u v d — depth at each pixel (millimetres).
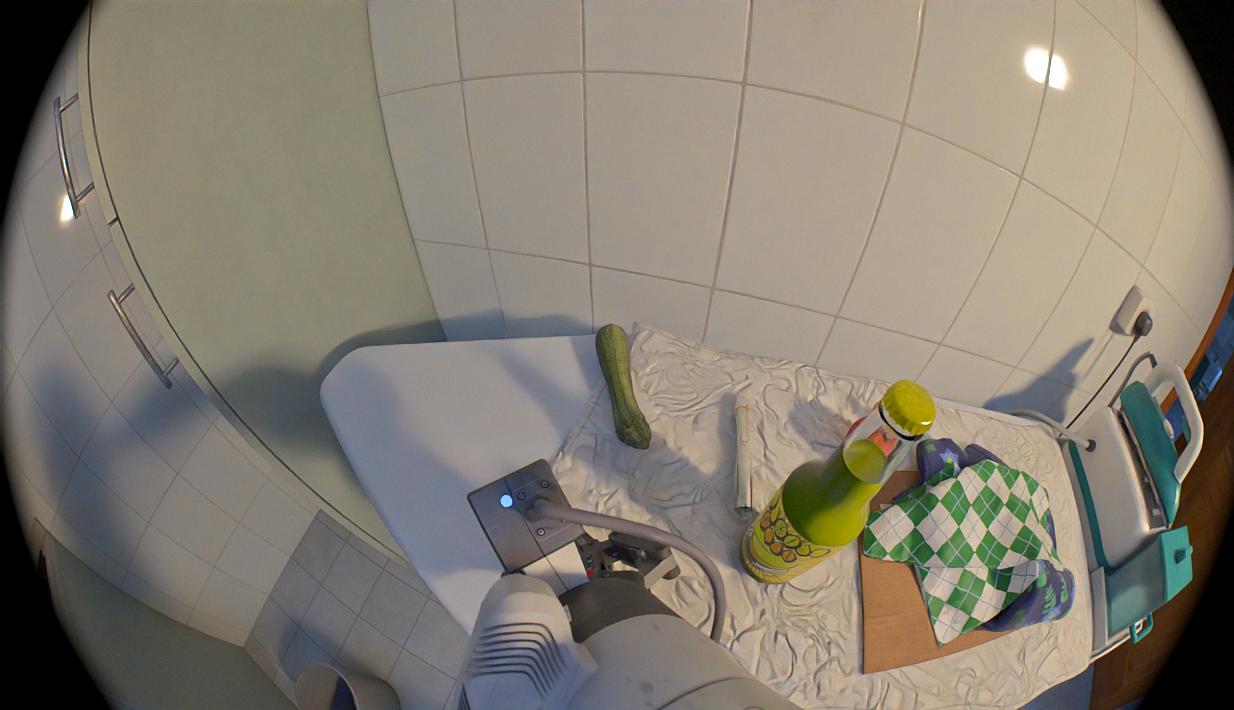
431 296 802
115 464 289
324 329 529
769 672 212
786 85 356
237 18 185
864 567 265
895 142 348
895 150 354
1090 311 315
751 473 335
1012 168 288
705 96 396
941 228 386
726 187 466
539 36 391
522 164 529
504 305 744
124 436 335
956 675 163
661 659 101
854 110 345
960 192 345
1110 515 177
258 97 285
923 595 231
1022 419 370
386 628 823
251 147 309
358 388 416
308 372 506
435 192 607
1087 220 251
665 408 410
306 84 352
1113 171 181
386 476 333
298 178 406
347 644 746
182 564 448
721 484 343
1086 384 382
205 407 622
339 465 593
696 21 336
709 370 451
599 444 376
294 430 483
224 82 222
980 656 166
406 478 335
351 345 597
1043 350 404
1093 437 262
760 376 444
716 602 138
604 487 341
